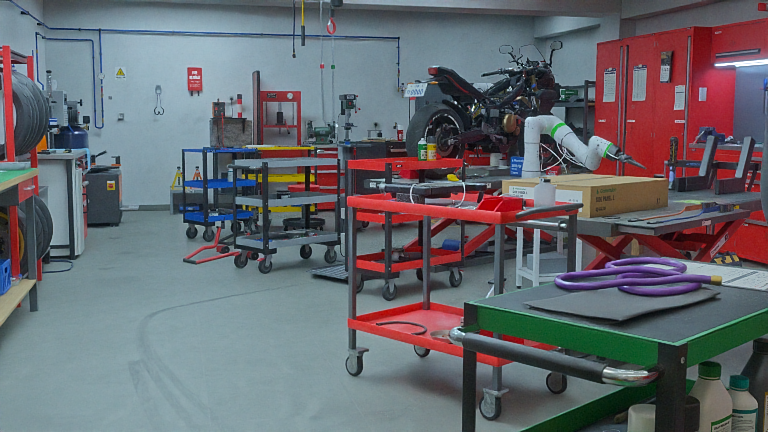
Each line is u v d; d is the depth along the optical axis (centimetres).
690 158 785.4
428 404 359.0
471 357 157.1
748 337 147.2
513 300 158.8
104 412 347.5
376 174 898.7
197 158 1094.2
